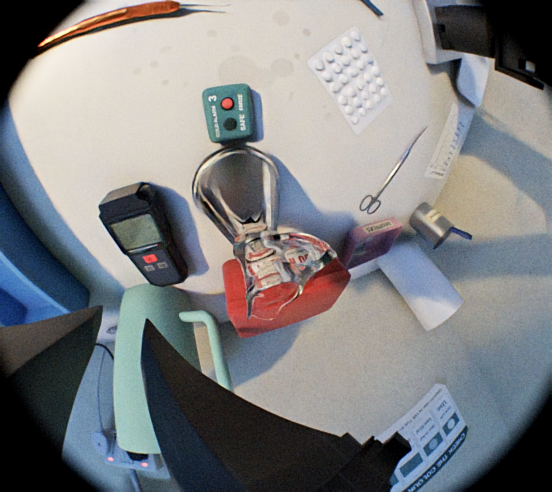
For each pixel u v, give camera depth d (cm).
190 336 19.7
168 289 21.1
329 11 6.4
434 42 7.1
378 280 47.3
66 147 6.5
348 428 21.5
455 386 22.6
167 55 6.4
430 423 18.1
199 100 9.7
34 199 6.5
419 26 6.7
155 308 17.8
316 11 6.4
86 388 18.1
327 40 8.5
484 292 25.5
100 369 20.8
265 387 28.3
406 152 19.4
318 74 10.7
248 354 33.1
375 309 40.9
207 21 5.5
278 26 7.1
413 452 14.2
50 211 8.2
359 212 25.5
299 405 25.7
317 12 6.5
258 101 11.3
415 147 19.7
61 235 10.2
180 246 18.3
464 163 25.9
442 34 5.9
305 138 14.9
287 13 6.3
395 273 36.7
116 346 13.4
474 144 21.8
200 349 32.7
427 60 9.7
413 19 6.2
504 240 20.1
